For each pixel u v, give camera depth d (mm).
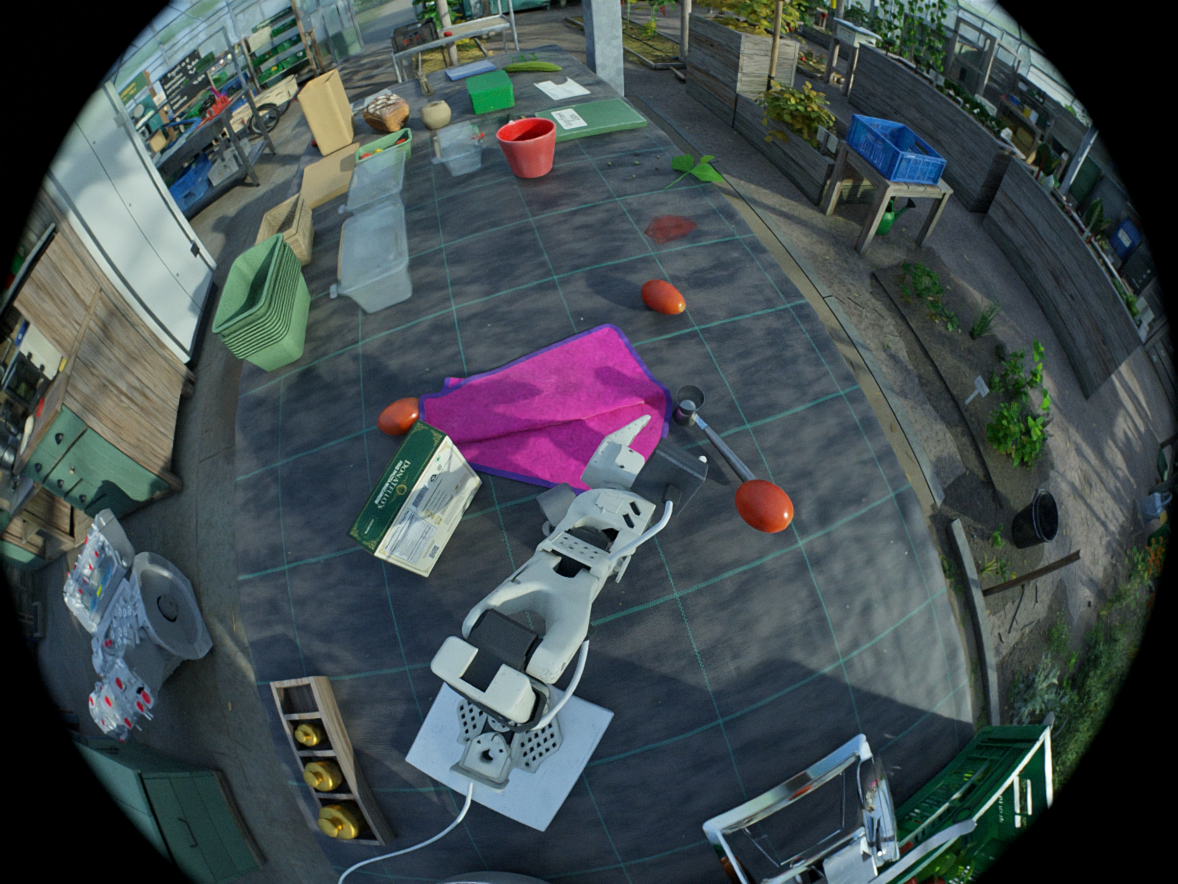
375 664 439
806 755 363
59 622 999
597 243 680
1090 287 1006
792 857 203
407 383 593
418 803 362
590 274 652
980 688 886
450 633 455
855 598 436
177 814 441
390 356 615
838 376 558
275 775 921
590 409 542
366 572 487
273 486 540
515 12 4271
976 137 1466
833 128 1815
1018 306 1579
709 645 434
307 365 624
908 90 1815
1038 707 651
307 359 629
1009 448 1182
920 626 407
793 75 1825
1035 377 1140
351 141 962
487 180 783
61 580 1153
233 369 1654
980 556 1101
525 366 586
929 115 1785
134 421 1125
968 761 266
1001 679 866
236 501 531
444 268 681
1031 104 1978
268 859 686
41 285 436
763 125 1893
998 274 1681
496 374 583
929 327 1498
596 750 393
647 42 2930
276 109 2962
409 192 795
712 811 347
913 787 302
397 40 1821
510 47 3197
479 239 705
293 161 2558
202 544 1305
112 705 504
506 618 237
